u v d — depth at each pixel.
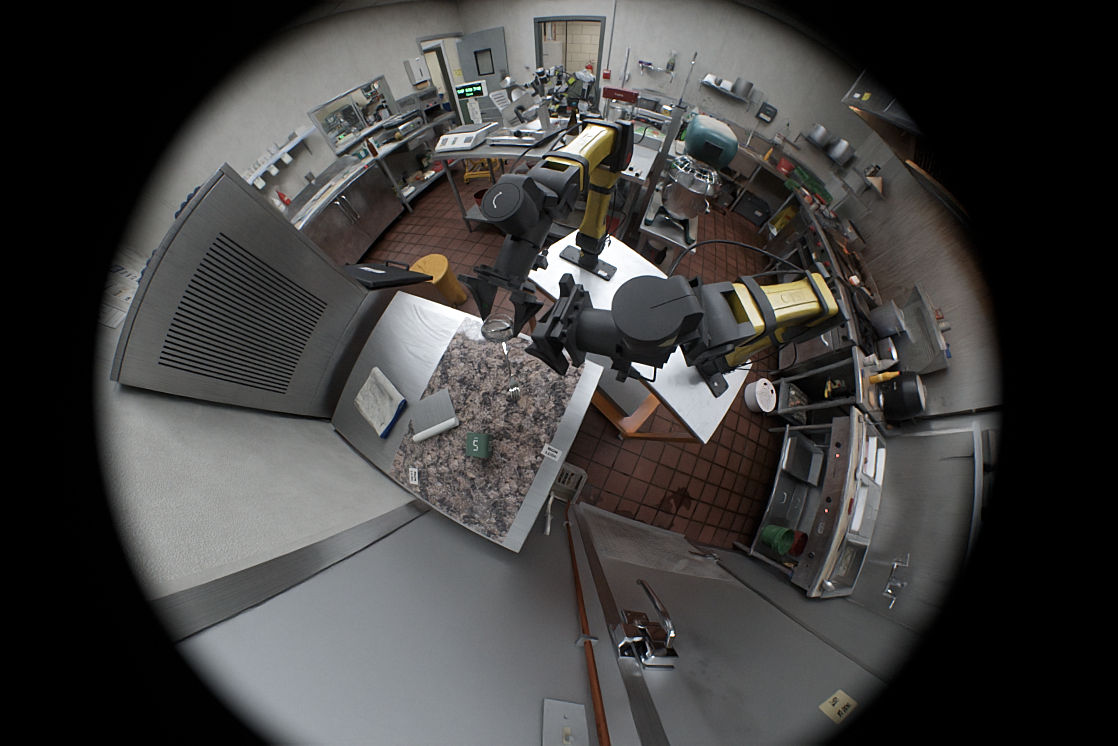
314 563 0.172
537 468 0.552
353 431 0.581
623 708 0.115
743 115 0.886
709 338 0.178
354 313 0.596
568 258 0.655
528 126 0.812
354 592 0.180
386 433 0.573
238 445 0.208
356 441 0.574
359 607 0.162
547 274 0.653
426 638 0.175
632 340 0.157
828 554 0.405
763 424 1.382
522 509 0.530
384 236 1.961
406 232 1.939
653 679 0.171
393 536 0.362
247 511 0.139
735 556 1.006
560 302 0.230
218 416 0.195
